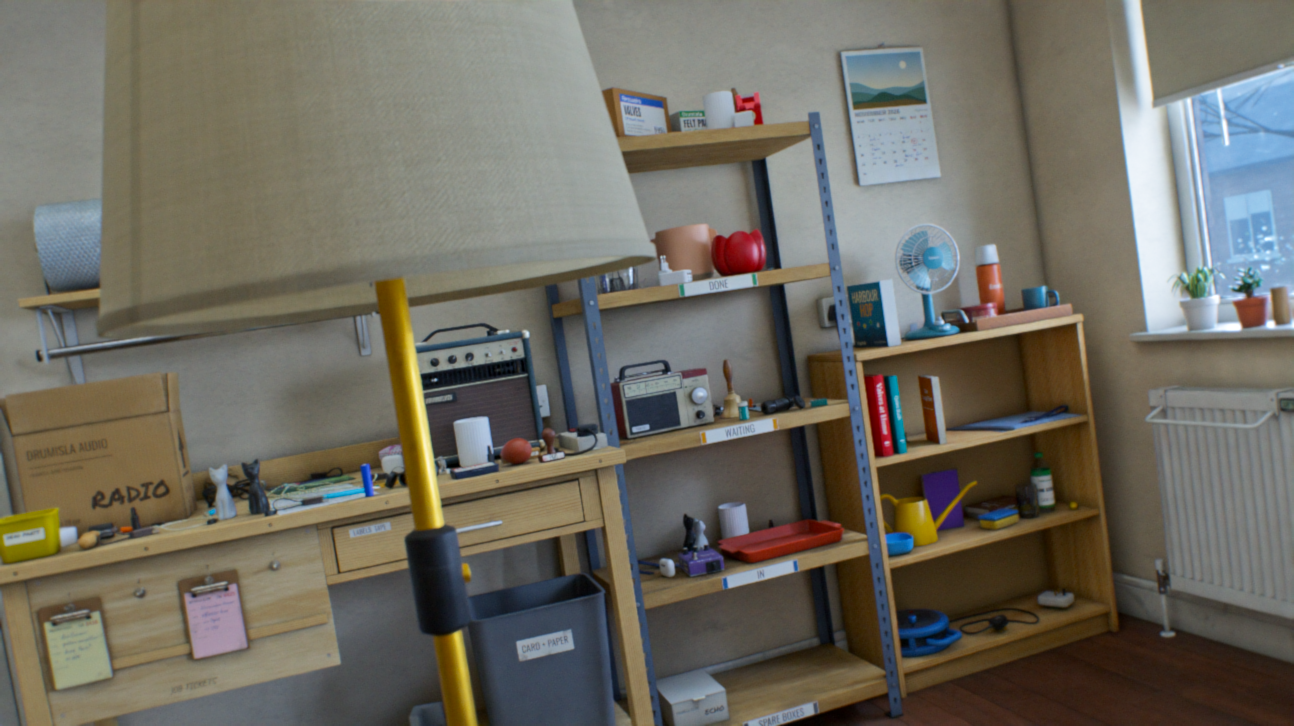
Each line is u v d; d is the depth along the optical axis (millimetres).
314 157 486
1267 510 2612
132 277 514
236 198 487
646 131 2650
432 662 2767
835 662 2951
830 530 2840
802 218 3120
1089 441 3111
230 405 2603
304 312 782
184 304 489
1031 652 3059
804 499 3100
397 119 495
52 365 2471
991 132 3341
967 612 3279
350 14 498
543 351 2864
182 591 2027
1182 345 2910
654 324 2969
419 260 485
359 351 2705
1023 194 3382
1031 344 3293
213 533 2018
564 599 2605
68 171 2481
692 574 2639
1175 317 3056
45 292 2465
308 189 484
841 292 2713
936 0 3273
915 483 3225
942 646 2925
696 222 3009
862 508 2932
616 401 2662
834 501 3088
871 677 2795
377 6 502
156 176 506
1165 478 2924
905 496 3214
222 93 493
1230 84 2732
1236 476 2691
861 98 3169
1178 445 2866
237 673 2065
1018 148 3375
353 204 485
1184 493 2866
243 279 482
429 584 641
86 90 2492
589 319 2492
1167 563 3091
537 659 2358
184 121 499
